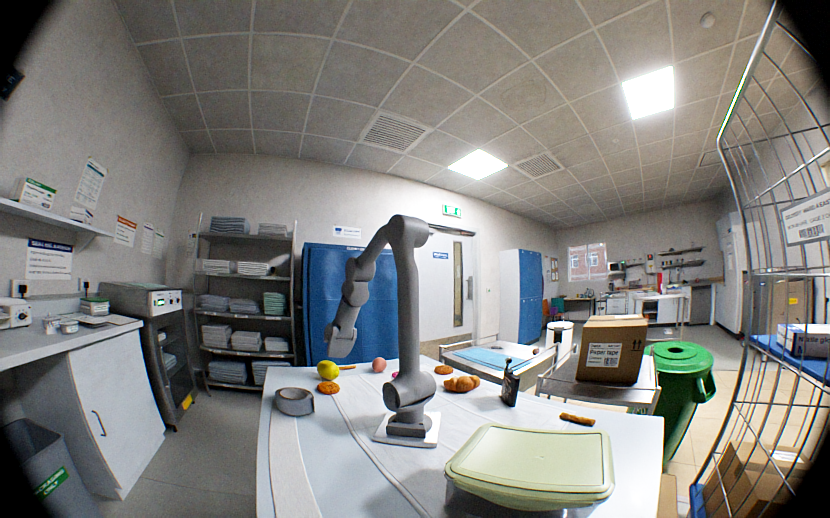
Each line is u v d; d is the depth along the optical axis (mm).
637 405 253
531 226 4751
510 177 2867
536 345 3575
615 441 182
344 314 630
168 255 1311
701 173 862
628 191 2414
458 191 3510
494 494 131
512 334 3507
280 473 193
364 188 2728
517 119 1633
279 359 1761
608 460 100
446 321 3324
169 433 387
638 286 2978
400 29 792
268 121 1493
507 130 1834
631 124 1053
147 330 520
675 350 548
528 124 1669
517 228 4394
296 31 643
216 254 1716
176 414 514
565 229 5342
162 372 544
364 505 169
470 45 898
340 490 196
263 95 1138
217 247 1727
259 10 360
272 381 578
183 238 1455
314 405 460
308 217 2338
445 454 322
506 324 3650
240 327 1795
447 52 989
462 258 3599
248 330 1843
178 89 543
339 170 2567
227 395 1298
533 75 1044
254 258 1974
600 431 165
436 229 3334
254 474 543
